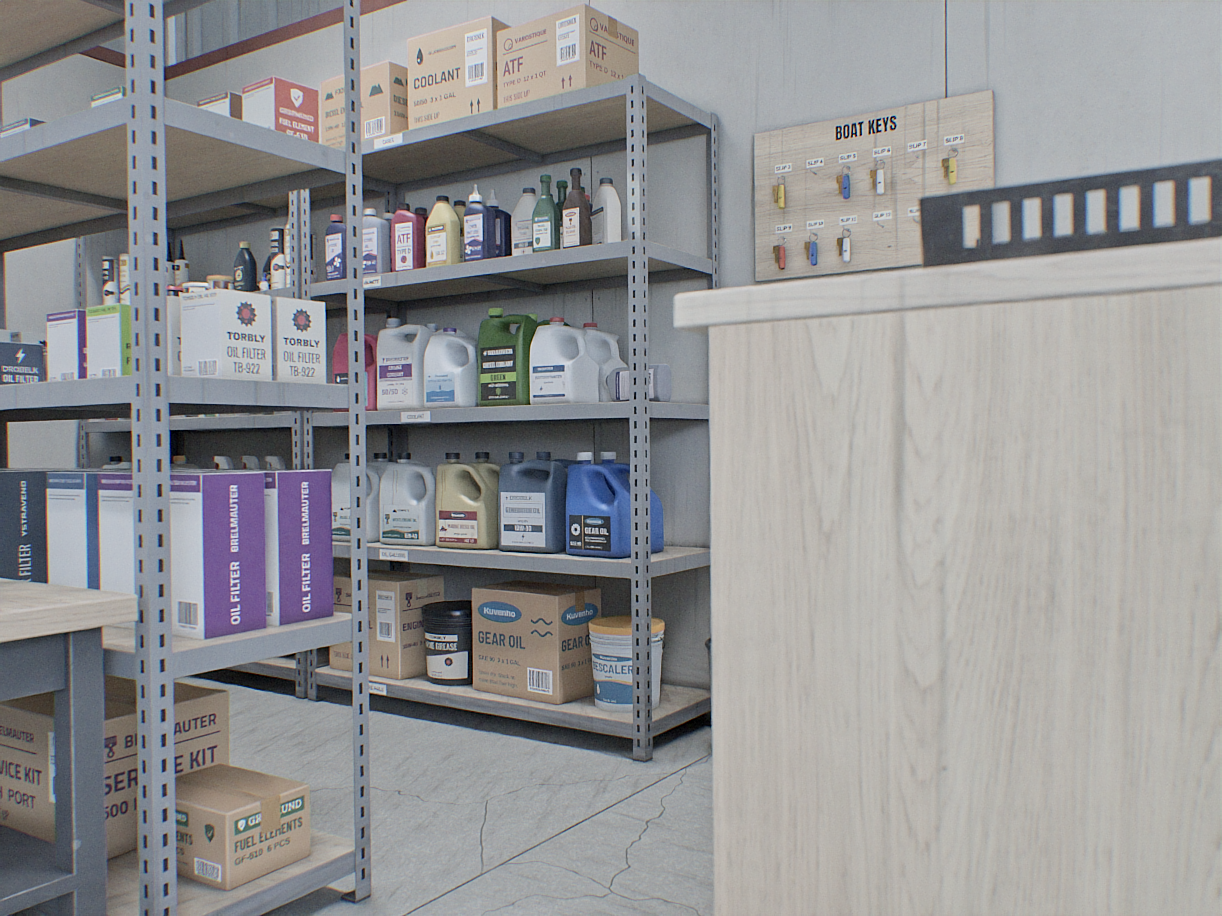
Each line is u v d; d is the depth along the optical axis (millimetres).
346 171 1909
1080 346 820
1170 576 789
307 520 1886
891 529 906
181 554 1738
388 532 3332
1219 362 769
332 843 1957
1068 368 826
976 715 869
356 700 1927
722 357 993
